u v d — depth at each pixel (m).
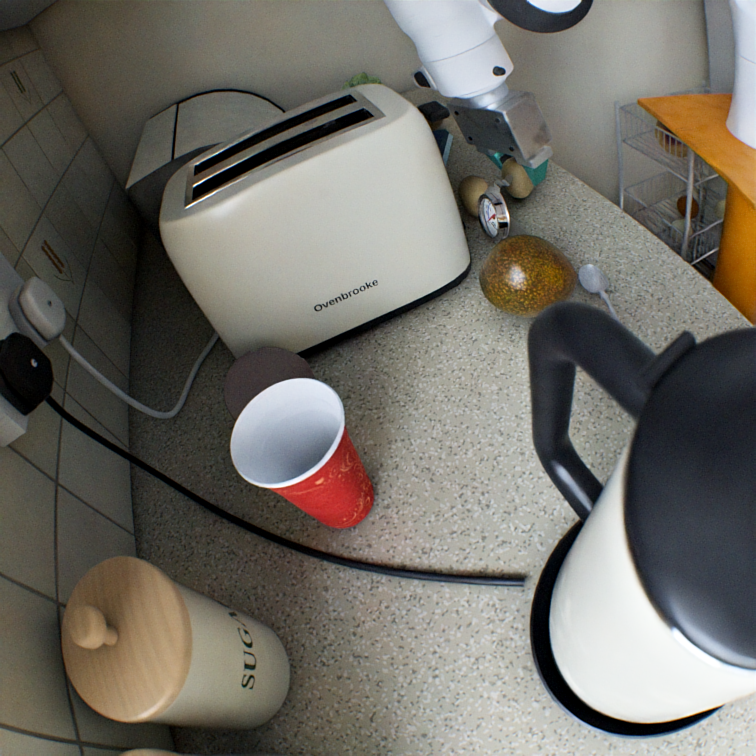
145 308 0.670
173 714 0.207
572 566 0.203
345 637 0.323
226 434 0.475
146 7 0.608
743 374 0.125
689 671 0.101
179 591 0.248
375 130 0.367
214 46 0.715
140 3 0.597
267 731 0.285
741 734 0.179
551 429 0.257
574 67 0.956
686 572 0.101
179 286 0.673
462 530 0.352
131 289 0.703
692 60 1.000
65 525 0.329
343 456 0.317
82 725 0.212
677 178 1.304
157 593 0.235
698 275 0.422
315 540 0.380
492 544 0.338
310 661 0.317
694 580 0.099
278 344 0.477
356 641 0.319
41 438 0.350
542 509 0.342
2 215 0.387
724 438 0.116
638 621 0.118
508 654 0.284
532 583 0.311
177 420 0.508
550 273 0.400
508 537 0.337
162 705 0.194
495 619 0.303
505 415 0.400
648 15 0.876
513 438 0.385
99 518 0.383
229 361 0.539
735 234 0.673
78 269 0.542
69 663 0.216
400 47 0.831
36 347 0.309
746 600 0.088
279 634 0.336
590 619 0.162
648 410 0.135
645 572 0.108
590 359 0.172
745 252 0.673
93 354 0.508
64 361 0.438
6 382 0.276
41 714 0.185
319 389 0.334
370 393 0.455
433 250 0.456
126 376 0.573
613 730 0.210
